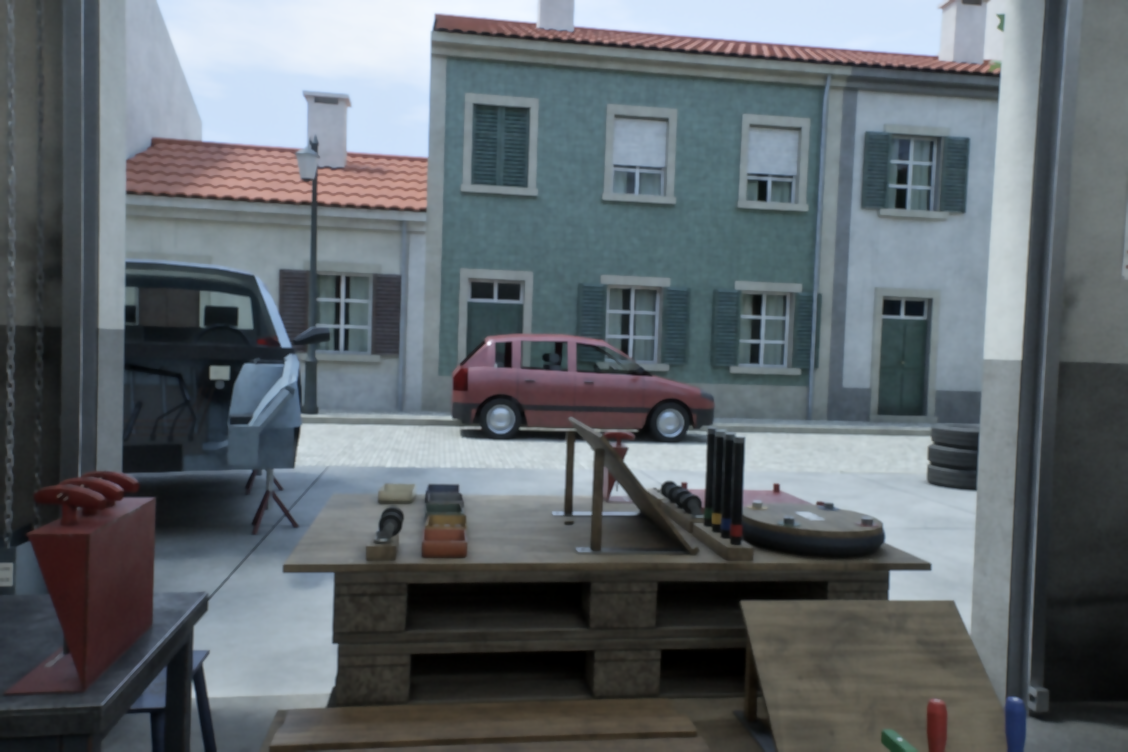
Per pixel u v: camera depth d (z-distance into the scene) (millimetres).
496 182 14558
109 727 948
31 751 892
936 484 7985
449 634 1717
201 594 1263
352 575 1685
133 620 1051
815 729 1515
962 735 1544
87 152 2460
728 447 1888
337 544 1844
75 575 909
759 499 2434
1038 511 2828
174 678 1236
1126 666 3015
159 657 1062
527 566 1739
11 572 2204
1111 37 2908
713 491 1963
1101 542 2983
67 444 2392
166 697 1236
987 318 3095
